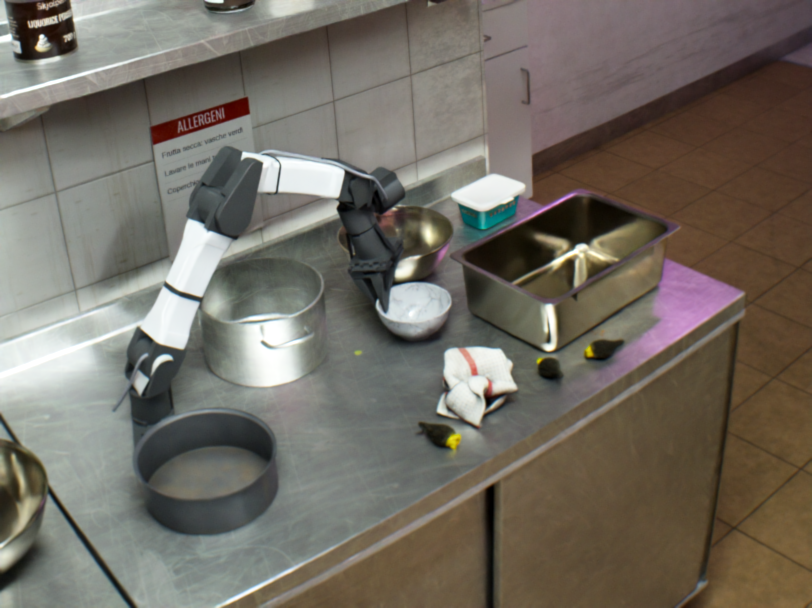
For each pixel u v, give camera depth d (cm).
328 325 188.2
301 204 214.0
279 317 191.4
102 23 174.8
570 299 169.6
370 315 190.1
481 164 236.8
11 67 156.2
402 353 177.2
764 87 500.5
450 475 145.4
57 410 169.0
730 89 503.7
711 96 498.2
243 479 148.9
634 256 176.6
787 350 297.7
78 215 186.6
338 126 215.7
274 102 205.9
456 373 161.1
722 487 246.2
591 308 174.3
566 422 156.7
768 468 249.5
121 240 192.3
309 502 143.0
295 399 167.5
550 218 198.5
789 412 269.7
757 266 346.8
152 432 151.2
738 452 258.0
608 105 459.2
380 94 220.4
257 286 190.4
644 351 168.5
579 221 202.9
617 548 175.6
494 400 159.7
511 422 155.5
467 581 157.1
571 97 444.0
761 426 266.4
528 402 159.8
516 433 152.8
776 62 530.7
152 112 191.5
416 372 171.4
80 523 141.5
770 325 312.0
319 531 136.9
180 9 178.4
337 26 211.2
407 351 177.7
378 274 180.6
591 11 441.6
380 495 143.0
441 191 231.3
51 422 165.8
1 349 179.2
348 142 217.9
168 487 148.2
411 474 146.7
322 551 133.0
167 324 160.6
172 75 192.5
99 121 185.9
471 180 236.0
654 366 167.8
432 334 181.9
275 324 168.5
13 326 182.9
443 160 233.9
